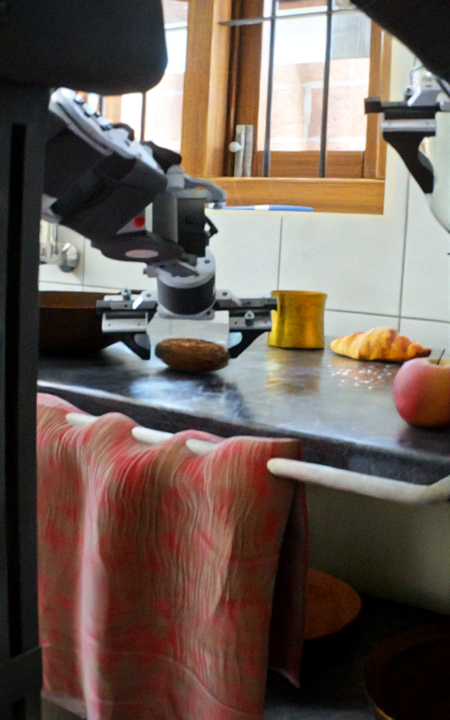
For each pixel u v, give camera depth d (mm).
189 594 677
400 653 991
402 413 698
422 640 1016
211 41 1492
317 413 746
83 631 729
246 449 642
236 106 1559
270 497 631
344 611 1114
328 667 1076
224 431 718
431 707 967
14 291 378
